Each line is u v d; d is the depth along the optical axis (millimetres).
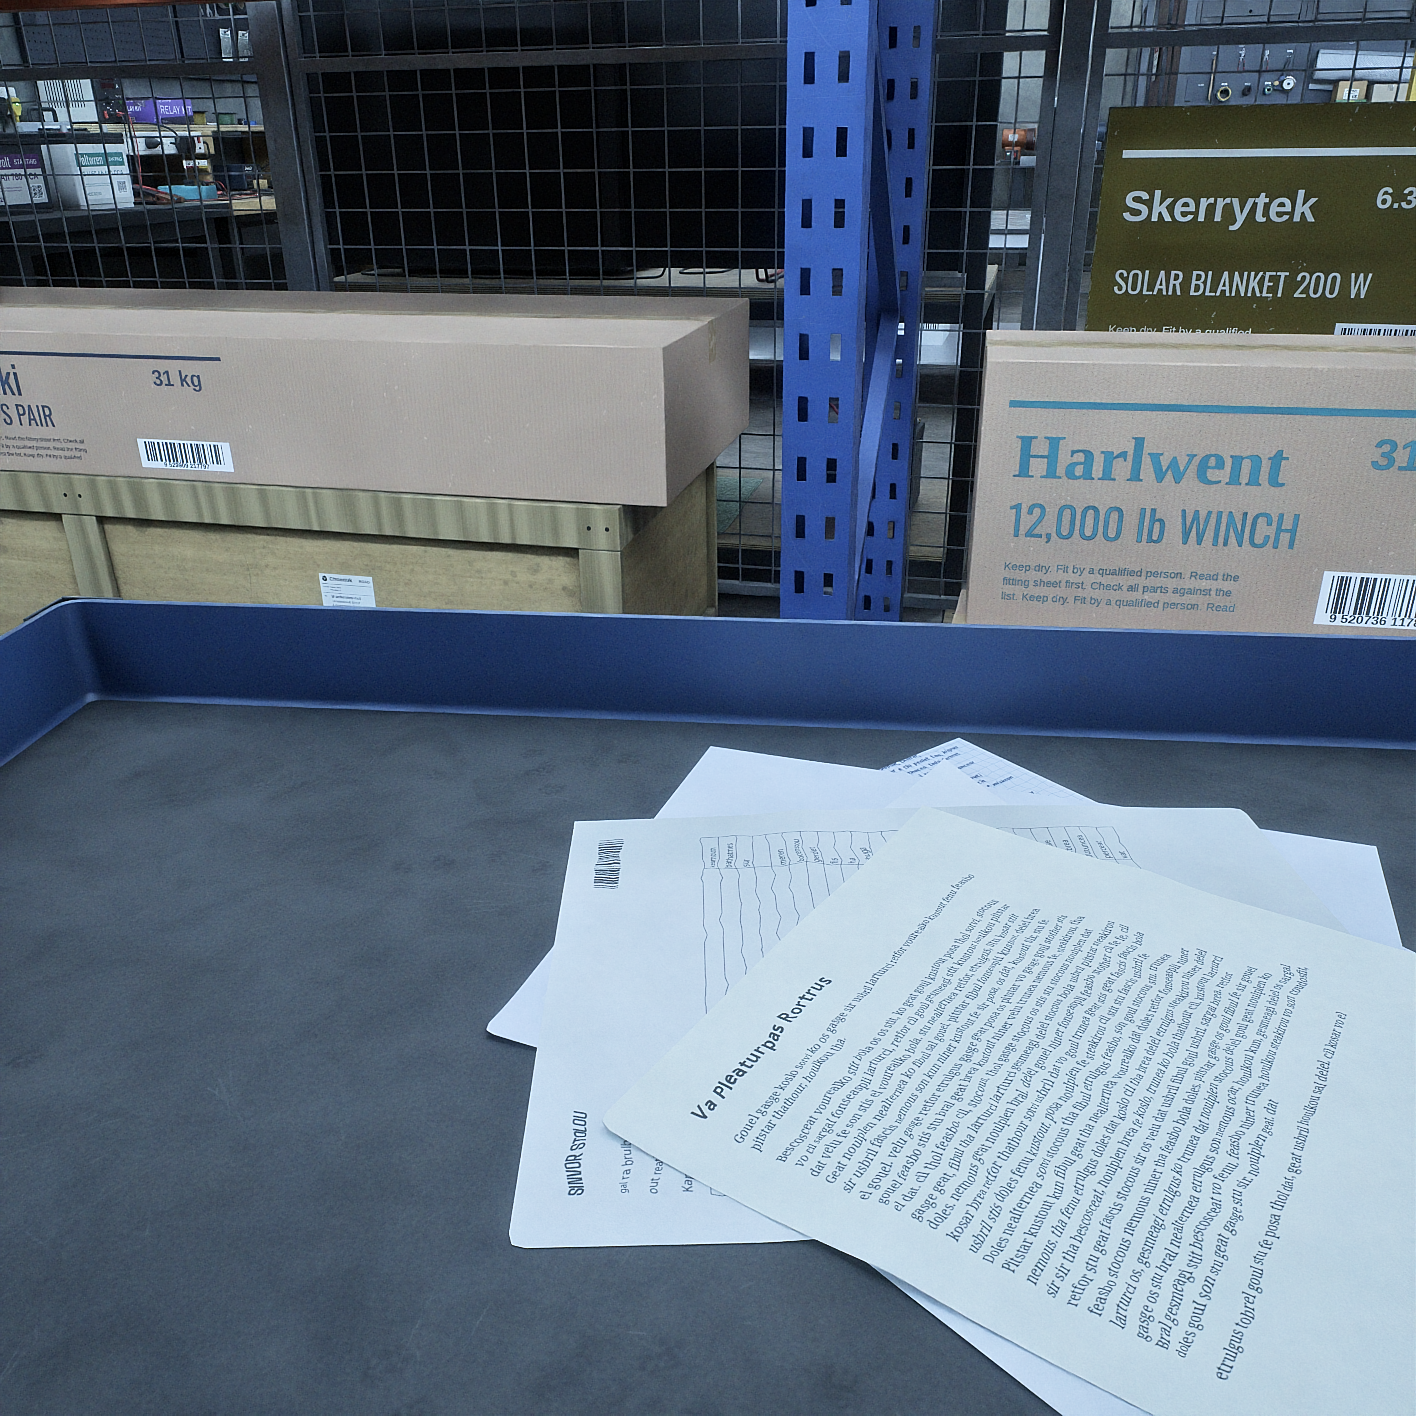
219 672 620
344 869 481
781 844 487
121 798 535
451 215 2829
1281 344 1538
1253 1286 299
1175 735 573
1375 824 501
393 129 2782
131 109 4294
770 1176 333
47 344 2034
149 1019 400
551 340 1855
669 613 2292
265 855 491
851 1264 309
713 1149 343
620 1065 374
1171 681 564
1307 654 551
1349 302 1923
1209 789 529
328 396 1948
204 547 2131
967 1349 287
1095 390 1458
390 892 465
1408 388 1390
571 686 600
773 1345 289
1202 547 1509
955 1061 370
